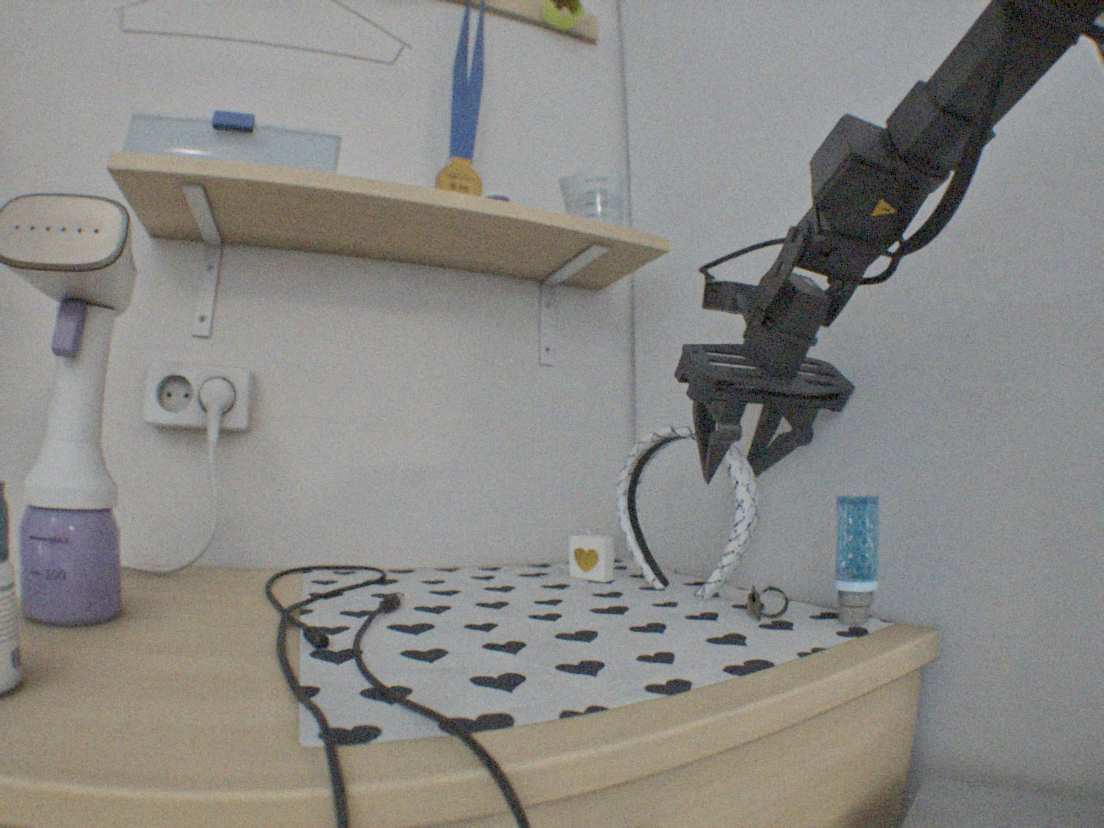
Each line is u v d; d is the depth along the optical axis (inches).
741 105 22.26
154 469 20.17
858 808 11.04
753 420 21.27
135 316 20.40
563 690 10.38
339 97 25.17
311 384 23.44
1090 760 8.21
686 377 15.97
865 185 10.58
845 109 17.07
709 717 8.95
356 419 24.12
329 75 25.04
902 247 11.42
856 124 10.32
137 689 8.15
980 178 12.63
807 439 16.59
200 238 21.46
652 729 8.58
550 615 16.29
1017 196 11.63
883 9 15.04
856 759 11.06
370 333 24.79
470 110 26.05
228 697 8.66
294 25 24.42
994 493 12.18
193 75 22.06
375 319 24.96
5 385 17.54
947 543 13.32
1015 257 11.81
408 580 20.70
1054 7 5.39
